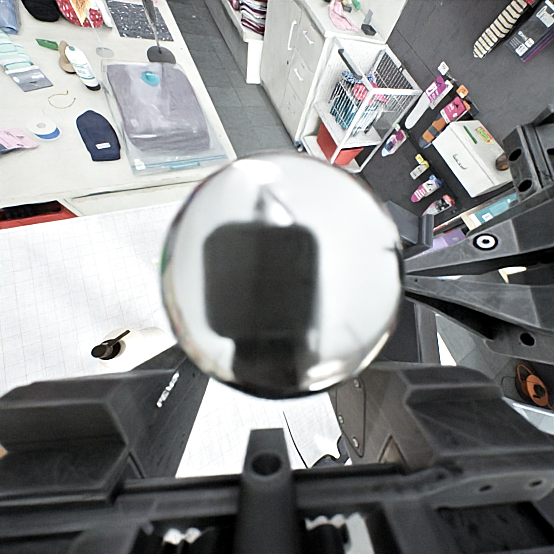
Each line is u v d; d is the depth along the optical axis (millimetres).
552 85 869
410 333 352
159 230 493
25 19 702
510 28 885
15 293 380
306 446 426
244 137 1797
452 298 78
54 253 418
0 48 597
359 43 1265
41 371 354
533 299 68
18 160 545
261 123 1917
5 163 534
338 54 1281
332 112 1507
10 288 380
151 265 461
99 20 762
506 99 994
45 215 655
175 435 68
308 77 1447
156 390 57
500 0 916
